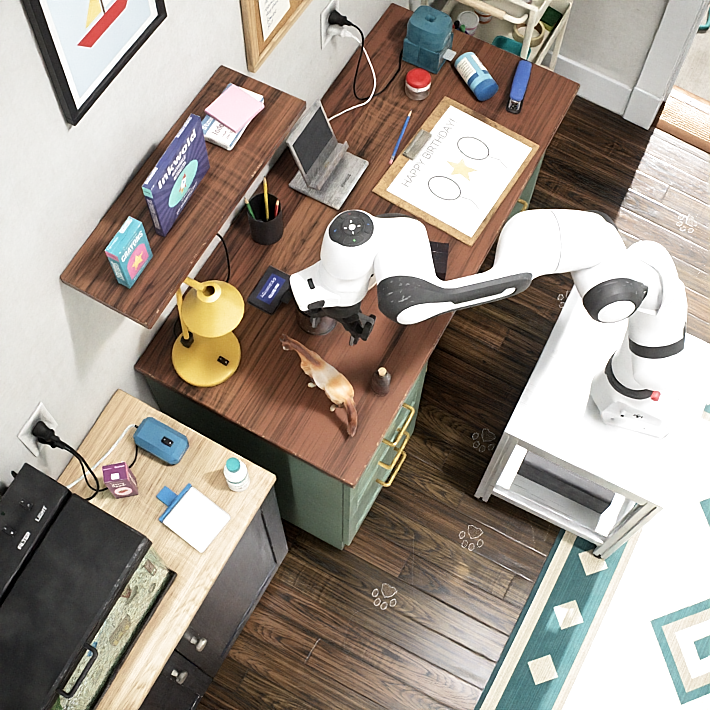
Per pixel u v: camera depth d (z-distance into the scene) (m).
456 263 2.293
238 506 2.050
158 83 1.681
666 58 3.047
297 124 2.415
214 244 2.293
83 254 1.696
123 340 2.068
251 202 2.238
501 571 2.767
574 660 2.667
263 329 2.218
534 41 2.938
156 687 1.968
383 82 2.493
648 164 3.313
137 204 1.737
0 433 1.741
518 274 1.635
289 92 2.264
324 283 1.678
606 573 2.765
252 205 2.253
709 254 3.181
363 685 2.637
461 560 2.778
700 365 2.385
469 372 3.001
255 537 2.221
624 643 2.687
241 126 1.771
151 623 1.951
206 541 2.004
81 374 1.952
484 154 2.405
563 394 2.348
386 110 2.458
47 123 1.427
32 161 1.439
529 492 2.701
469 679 2.648
